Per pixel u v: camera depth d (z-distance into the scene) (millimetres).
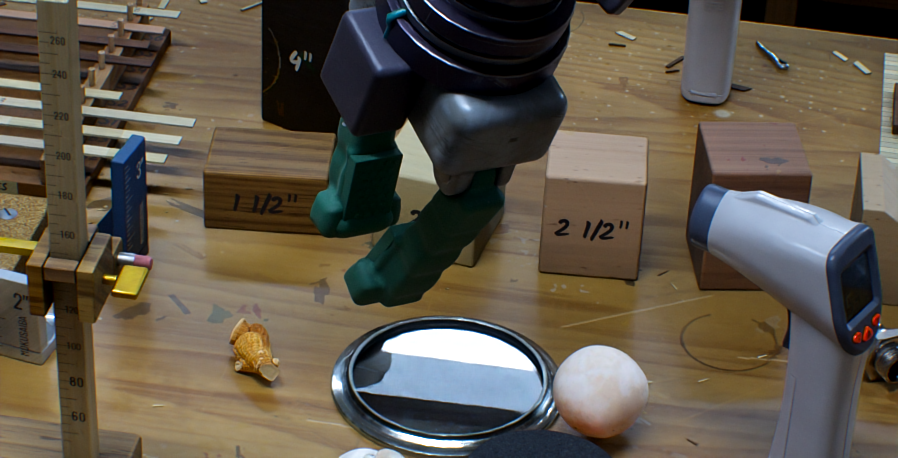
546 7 827
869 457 1174
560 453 1120
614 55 1510
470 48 813
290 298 1270
